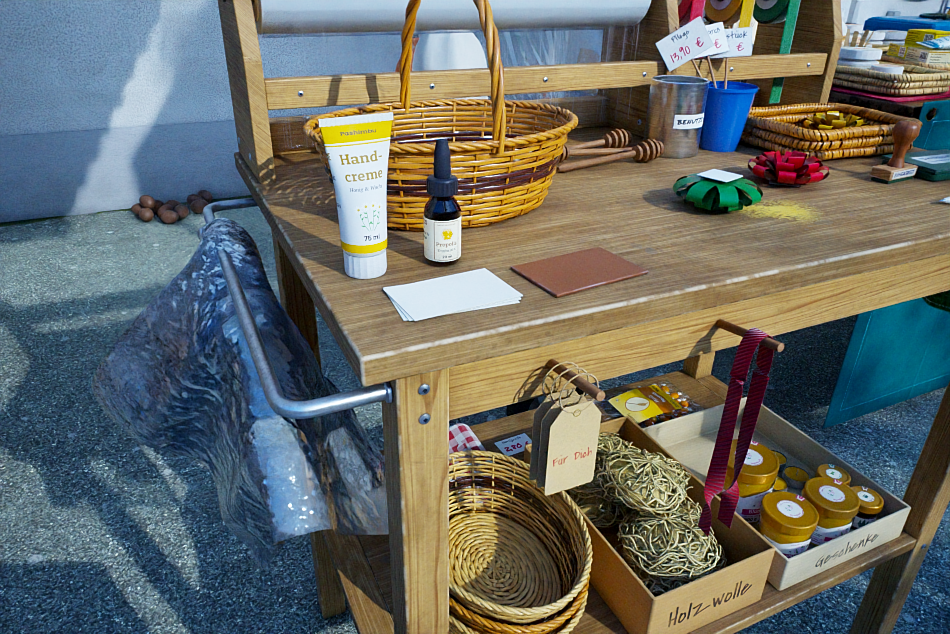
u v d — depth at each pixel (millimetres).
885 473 1545
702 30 849
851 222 647
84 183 2983
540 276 516
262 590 1231
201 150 3128
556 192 719
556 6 825
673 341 578
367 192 486
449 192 512
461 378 497
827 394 1830
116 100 2910
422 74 758
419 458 498
